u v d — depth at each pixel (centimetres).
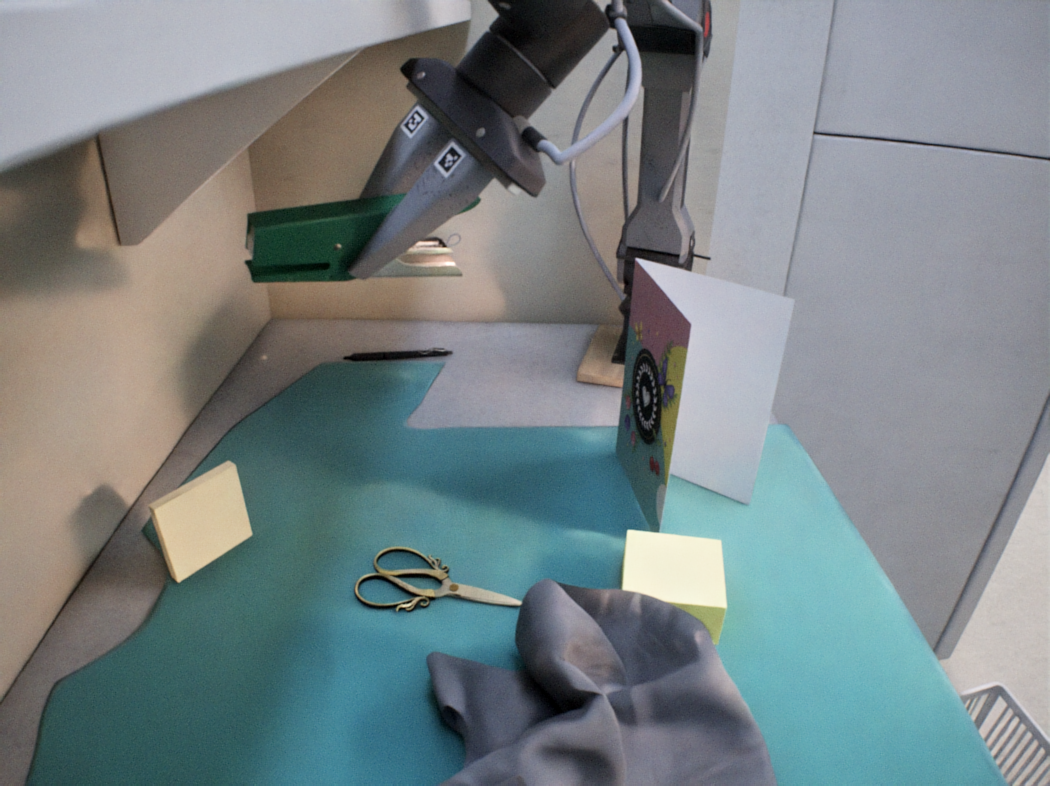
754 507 66.8
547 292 101.5
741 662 50.8
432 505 65.8
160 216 59.4
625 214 86.3
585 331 100.7
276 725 44.9
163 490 66.3
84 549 56.5
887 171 99.4
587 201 94.9
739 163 92.3
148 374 67.5
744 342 60.9
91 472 57.7
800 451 75.2
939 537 135.5
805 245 105.3
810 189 100.9
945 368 116.1
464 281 100.5
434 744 44.4
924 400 119.3
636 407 66.1
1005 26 88.4
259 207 94.6
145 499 65.0
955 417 121.1
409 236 44.1
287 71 53.8
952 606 145.9
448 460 72.1
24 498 48.6
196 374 78.5
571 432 77.5
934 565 139.4
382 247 44.4
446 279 100.3
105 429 59.9
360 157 91.6
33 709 44.3
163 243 69.4
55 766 40.6
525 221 96.3
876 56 91.3
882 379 117.1
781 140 90.7
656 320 59.1
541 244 97.9
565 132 90.3
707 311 61.9
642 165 77.7
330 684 48.1
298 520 63.2
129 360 63.8
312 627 52.5
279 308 102.2
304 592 55.6
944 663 159.6
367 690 47.9
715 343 62.6
